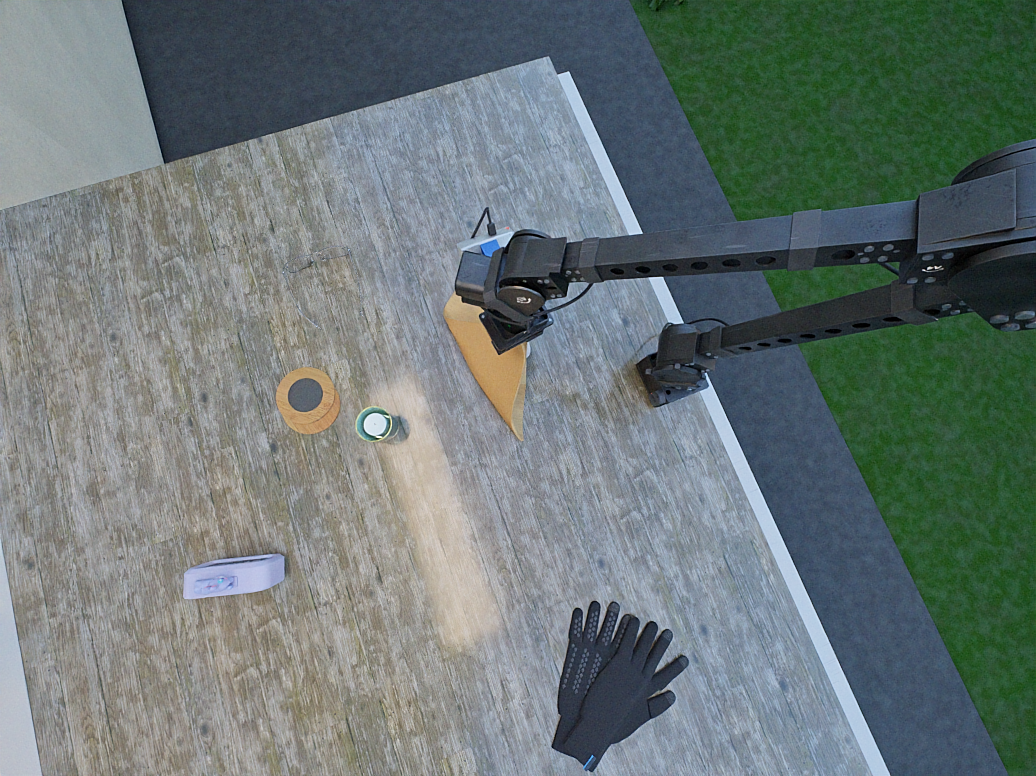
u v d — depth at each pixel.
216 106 1.758
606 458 0.777
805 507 1.574
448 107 0.892
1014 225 0.252
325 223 0.834
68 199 0.819
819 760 0.705
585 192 0.871
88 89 1.395
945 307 0.361
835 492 1.589
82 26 1.482
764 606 0.744
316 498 0.743
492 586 0.730
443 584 0.727
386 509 0.745
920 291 0.374
